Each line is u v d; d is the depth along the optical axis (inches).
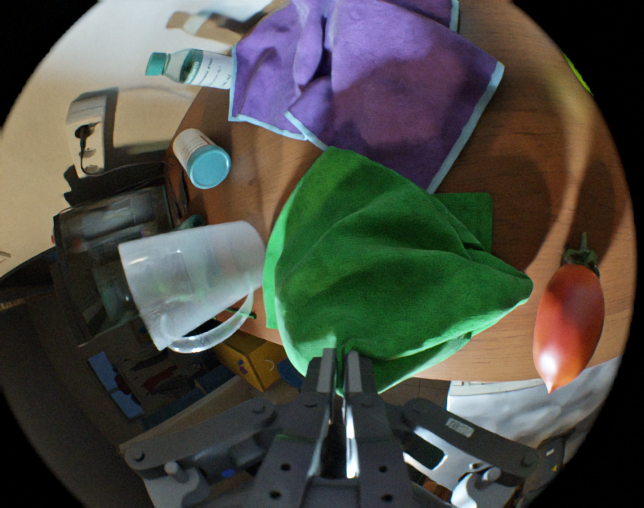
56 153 5.27
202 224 12.51
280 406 2.59
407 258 3.79
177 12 2.62
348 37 3.03
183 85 8.61
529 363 3.13
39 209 7.81
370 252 4.18
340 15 2.55
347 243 4.60
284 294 5.32
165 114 10.73
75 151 5.99
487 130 2.84
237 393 68.00
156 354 100.92
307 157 6.38
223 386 66.51
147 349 97.64
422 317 3.54
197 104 9.68
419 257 3.66
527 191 2.65
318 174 5.66
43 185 6.22
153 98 8.27
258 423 2.06
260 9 4.37
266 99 6.32
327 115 5.13
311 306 4.92
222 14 4.01
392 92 3.59
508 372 3.71
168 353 113.14
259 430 2.06
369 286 4.34
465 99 2.77
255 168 8.09
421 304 3.73
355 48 3.29
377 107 3.98
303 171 6.67
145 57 4.48
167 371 111.08
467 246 4.05
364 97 4.26
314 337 4.41
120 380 78.33
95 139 6.69
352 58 3.55
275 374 64.52
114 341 86.50
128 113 8.09
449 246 3.78
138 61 4.44
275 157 7.22
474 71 2.00
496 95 2.20
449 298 3.19
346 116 4.95
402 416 2.01
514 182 2.84
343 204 5.53
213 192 10.88
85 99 3.92
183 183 13.08
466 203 3.83
